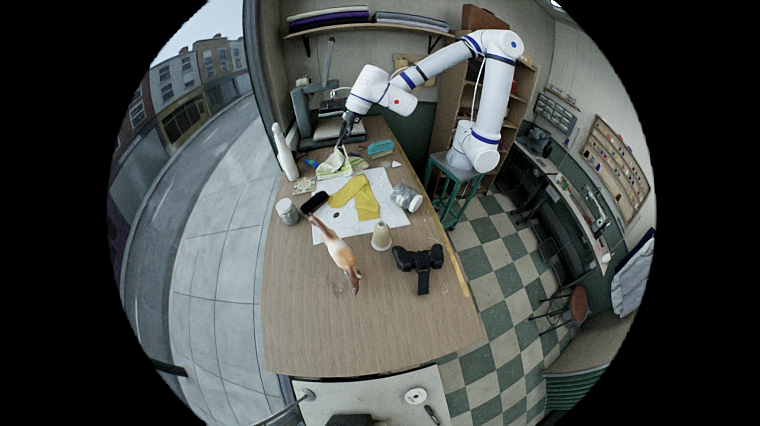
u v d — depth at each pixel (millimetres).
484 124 629
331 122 995
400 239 570
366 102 554
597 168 642
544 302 1064
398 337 381
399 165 805
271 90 664
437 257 467
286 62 735
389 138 988
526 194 1893
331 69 882
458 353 939
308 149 888
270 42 460
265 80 596
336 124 969
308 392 321
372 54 845
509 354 835
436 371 396
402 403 319
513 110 1137
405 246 554
